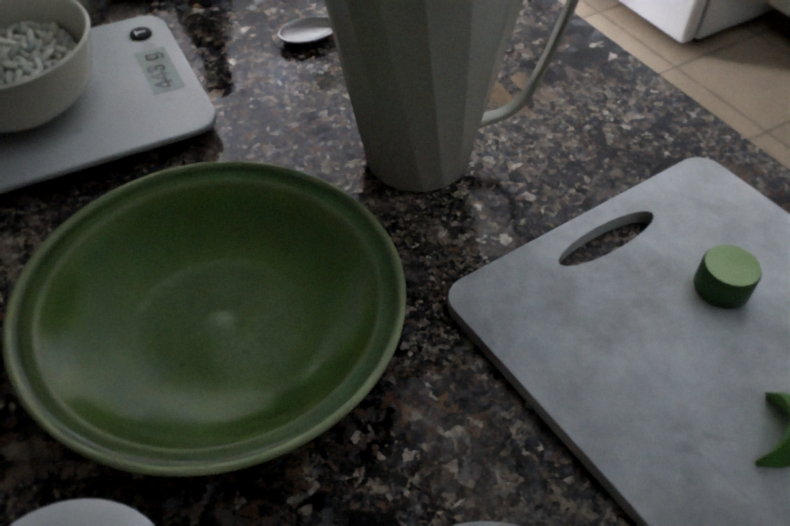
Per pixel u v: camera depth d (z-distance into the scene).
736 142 0.591
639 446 0.410
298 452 0.418
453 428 0.428
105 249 0.471
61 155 0.545
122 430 0.388
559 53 0.666
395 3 0.413
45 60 0.562
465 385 0.447
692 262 0.496
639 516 0.387
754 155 0.582
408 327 0.473
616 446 0.410
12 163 0.539
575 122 0.605
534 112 0.612
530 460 0.416
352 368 0.408
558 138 0.592
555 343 0.453
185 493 0.402
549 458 0.417
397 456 0.417
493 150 0.582
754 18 2.367
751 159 0.579
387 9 0.418
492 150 0.582
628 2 2.309
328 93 0.625
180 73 0.610
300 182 0.496
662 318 0.466
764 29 2.328
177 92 0.594
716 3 2.150
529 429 0.429
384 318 0.426
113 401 0.410
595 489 0.406
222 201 0.498
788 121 2.041
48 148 0.550
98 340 0.440
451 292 0.478
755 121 2.040
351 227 0.473
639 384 0.436
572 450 0.417
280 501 0.400
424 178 0.538
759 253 0.502
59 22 0.584
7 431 0.424
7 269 0.500
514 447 0.421
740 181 0.547
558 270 0.490
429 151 0.514
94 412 0.396
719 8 2.174
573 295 0.477
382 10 0.419
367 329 0.428
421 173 0.533
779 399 0.424
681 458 0.406
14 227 0.524
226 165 0.502
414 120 0.489
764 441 0.413
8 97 0.504
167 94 0.593
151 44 0.636
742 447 0.411
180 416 0.409
